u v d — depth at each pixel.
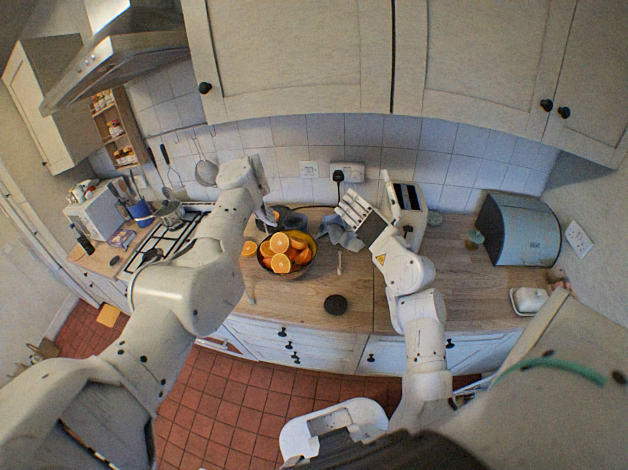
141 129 0.902
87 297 1.503
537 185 0.734
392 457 0.058
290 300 0.707
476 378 1.083
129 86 0.727
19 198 0.664
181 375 1.270
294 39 0.377
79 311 1.621
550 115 0.321
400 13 0.293
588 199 0.455
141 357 0.162
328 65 0.412
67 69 0.312
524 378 0.062
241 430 1.017
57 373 0.078
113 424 0.096
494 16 0.231
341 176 0.902
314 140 0.860
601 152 0.298
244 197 0.424
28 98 0.433
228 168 0.450
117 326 1.536
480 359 0.795
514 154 0.686
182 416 1.045
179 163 1.033
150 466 0.101
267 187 0.558
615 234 0.329
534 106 0.327
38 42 0.308
